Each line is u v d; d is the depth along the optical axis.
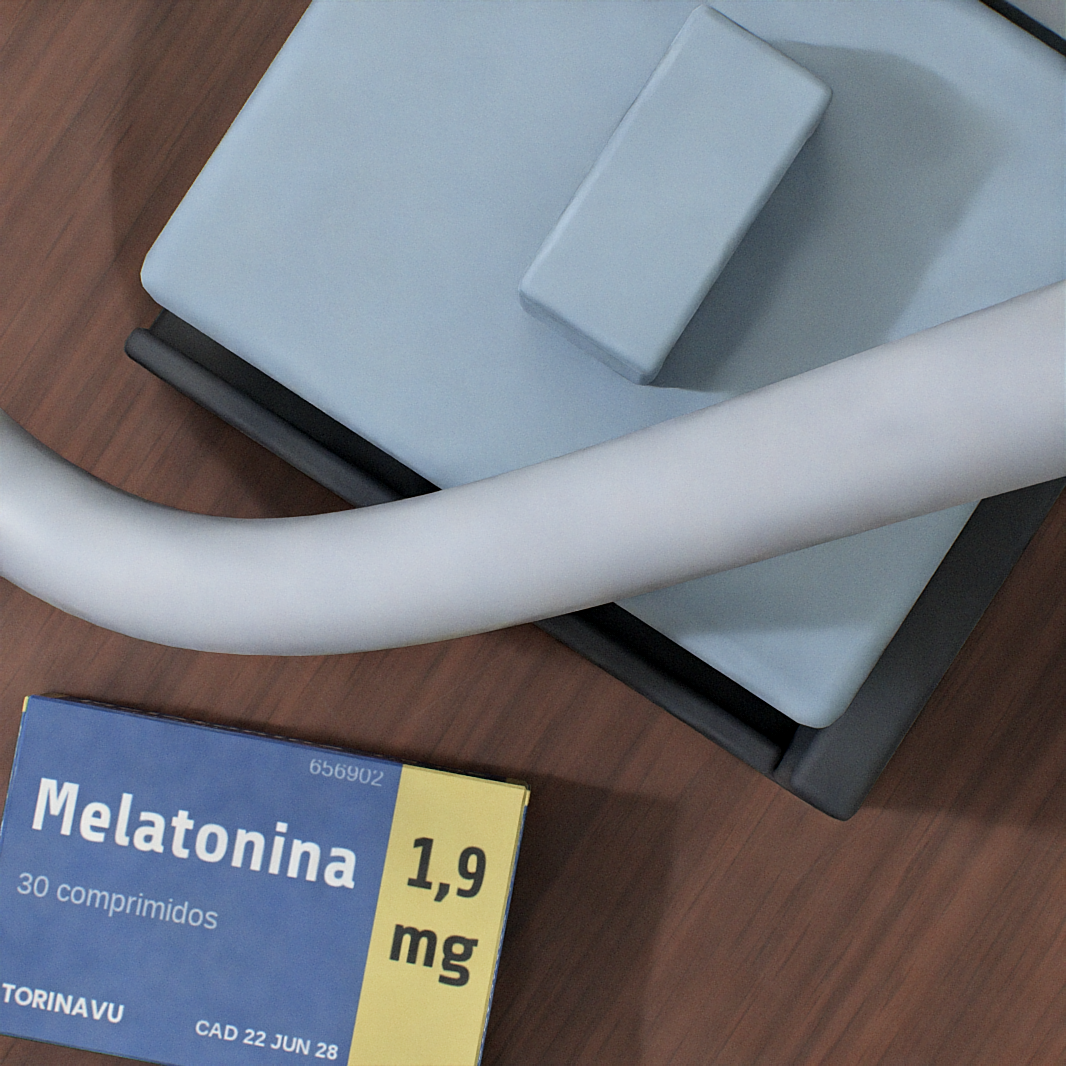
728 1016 0.562
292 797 0.539
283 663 0.564
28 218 0.567
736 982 0.562
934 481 0.368
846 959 0.562
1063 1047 0.561
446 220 0.460
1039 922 0.562
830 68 0.461
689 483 0.401
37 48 0.568
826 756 0.503
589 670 0.564
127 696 0.564
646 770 0.563
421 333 0.459
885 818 0.563
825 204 0.460
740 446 0.393
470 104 0.461
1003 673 0.564
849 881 0.563
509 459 0.459
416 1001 0.538
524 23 0.461
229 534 0.472
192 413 0.566
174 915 0.538
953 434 0.359
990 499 0.505
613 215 0.436
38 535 0.488
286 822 0.539
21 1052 0.561
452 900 0.538
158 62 0.568
